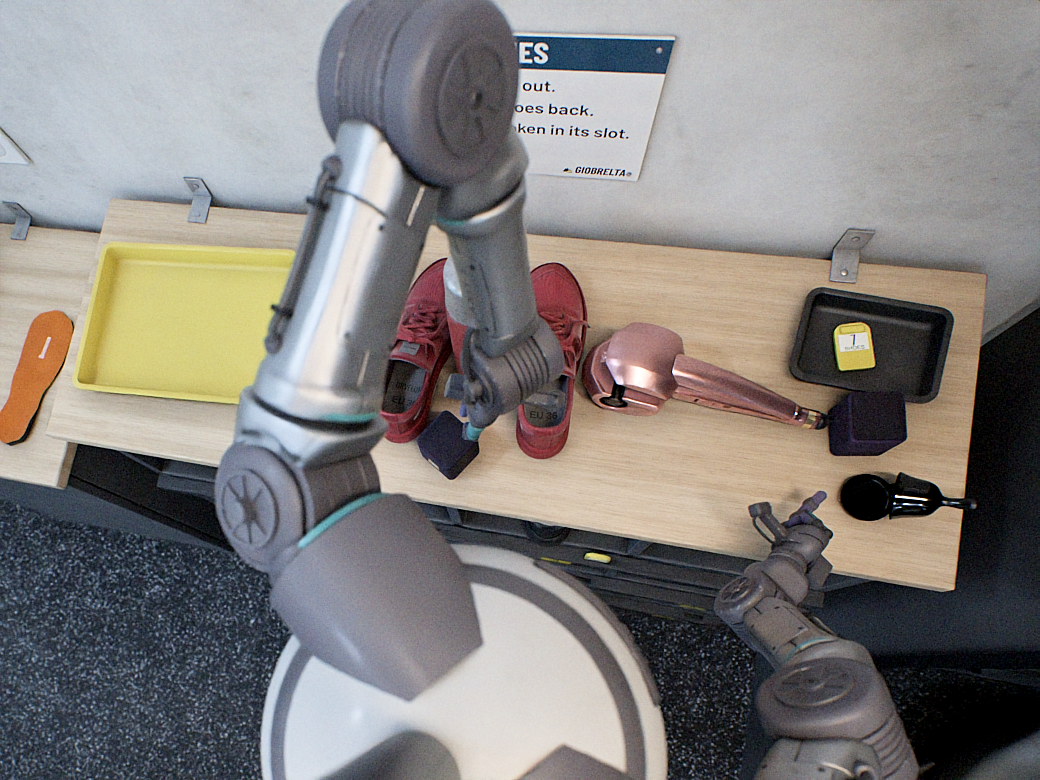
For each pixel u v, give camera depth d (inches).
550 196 36.37
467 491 36.93
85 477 49.53
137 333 42.02
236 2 28.77
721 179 32.67
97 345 42.11
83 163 42.40
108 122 38.09
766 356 35.27
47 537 85.89
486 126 14.78
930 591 40.59
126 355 41.91
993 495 36.53
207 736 78.11
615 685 15.58
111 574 83.50
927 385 32.96
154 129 37.84
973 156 28.51
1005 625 33.85
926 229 33.02
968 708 34.39
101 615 82.87
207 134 37.32
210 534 70.38
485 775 14.56
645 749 15.56
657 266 37.05
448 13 13.05
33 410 47.28
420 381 37.41
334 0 27.71
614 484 35.61
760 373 35.19
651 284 36.95
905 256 35.12
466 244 17.88
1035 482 33.60
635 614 71.98
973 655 34.78
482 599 16.09
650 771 15.69
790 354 35.07
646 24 25.91
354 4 14.46
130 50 32.60
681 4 24.89
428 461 37.32
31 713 82.45
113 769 79.48
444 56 13.36
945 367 33.67
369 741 15.23
